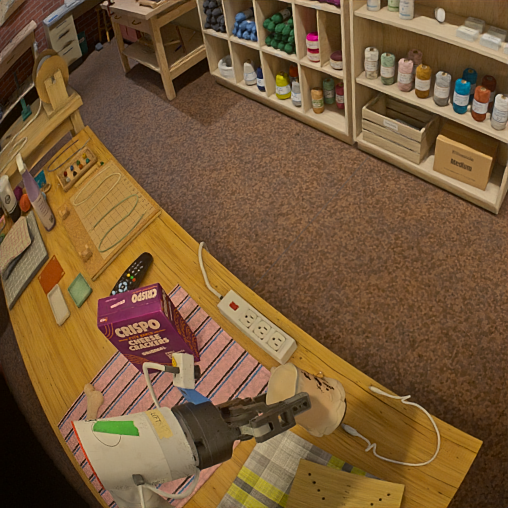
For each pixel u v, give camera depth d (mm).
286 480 571
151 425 281
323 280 1758
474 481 1095
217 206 2071
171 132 2554
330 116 2442
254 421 336
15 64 2895
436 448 621
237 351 761
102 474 194
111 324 558
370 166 2285
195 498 510
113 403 619
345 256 1851
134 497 221
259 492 546
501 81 1871
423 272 1782
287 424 367
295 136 2486
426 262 1820
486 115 1835
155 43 2531
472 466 1142
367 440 618
